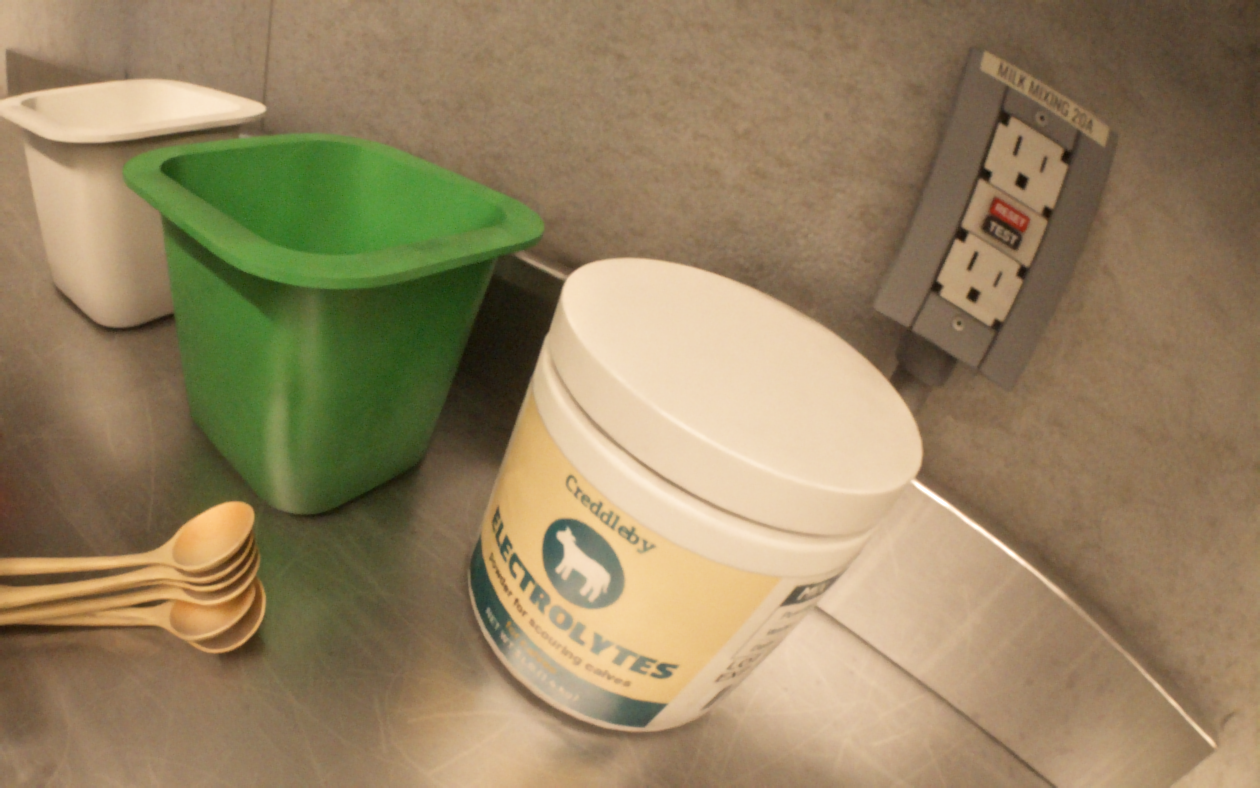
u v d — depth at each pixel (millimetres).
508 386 416
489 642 258
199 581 230
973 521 214
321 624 263
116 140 325
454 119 399
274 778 204
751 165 272
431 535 314
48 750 196
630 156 320
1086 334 161
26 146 396
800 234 265
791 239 270
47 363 389
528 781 212
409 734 225
